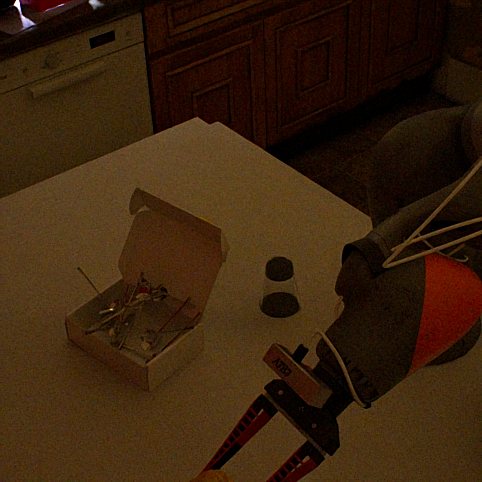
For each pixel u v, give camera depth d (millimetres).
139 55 3076
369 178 1608
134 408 1695
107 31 2950
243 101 3456
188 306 1791
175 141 2411
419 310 1091
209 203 2189
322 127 3901
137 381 1732
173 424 1661
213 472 1100
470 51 3985
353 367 1096
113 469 1588
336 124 3949
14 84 2824
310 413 1112
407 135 1563
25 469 1595
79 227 2134
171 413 1682
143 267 1859
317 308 1887
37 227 2141
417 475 1553
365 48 3754
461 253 1688
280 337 1825
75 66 2942
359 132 3990
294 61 3532
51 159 3040
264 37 3378
